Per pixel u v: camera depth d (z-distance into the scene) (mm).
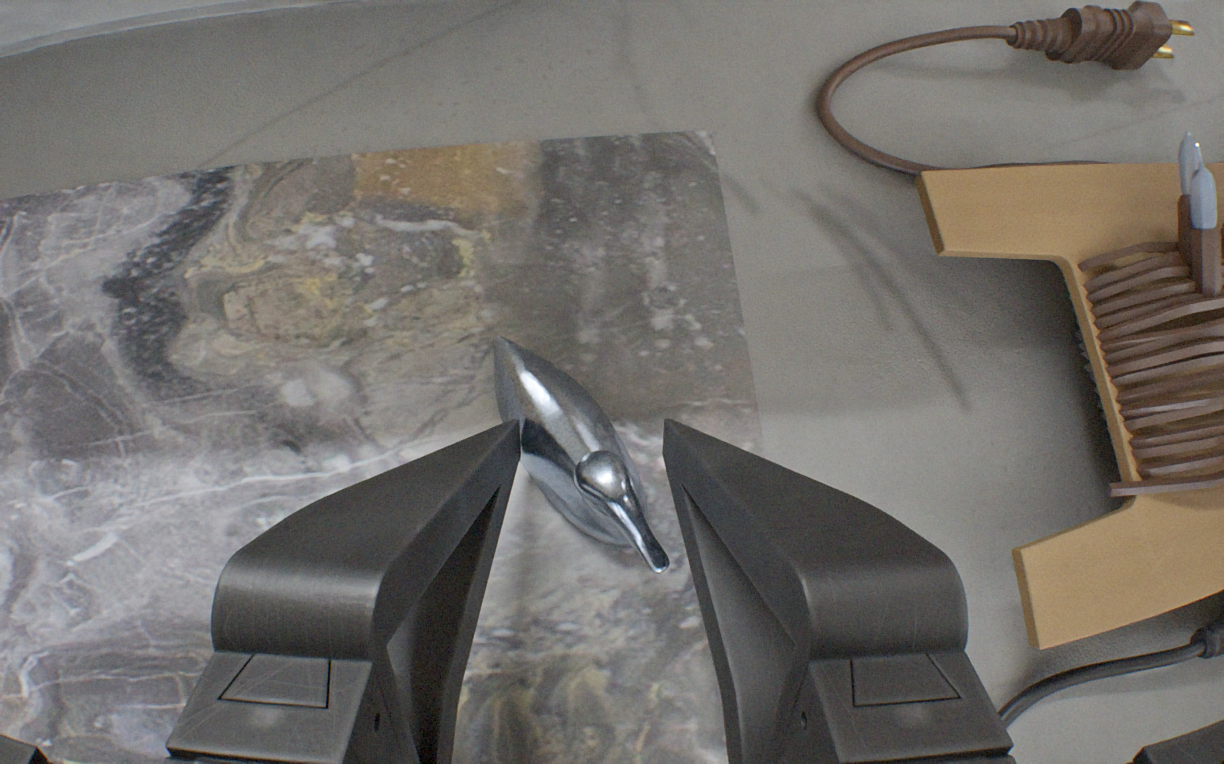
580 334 161
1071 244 150
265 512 146
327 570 70
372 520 84
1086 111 190
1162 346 135
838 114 184
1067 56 188
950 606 69
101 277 159
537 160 174
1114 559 130
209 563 142
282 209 166
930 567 71
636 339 162
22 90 175
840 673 67
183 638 137
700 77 184
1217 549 132
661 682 141
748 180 176
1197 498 135
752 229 172
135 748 130
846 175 178
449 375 157
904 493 155
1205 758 54
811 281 169
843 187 177
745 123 181
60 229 162
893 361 164
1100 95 193
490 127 177
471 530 119
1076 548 131
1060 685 139
